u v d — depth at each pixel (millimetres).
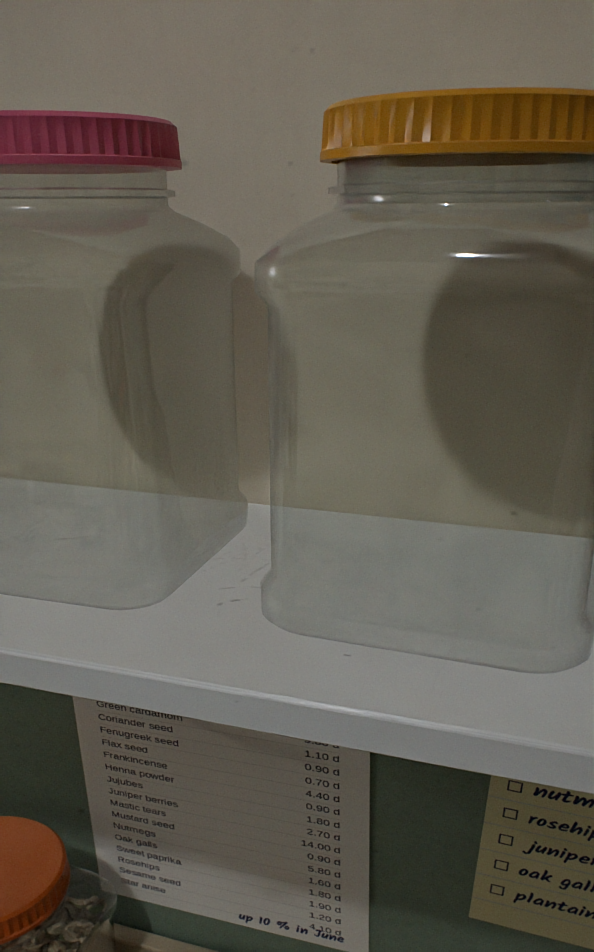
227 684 318
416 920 597
